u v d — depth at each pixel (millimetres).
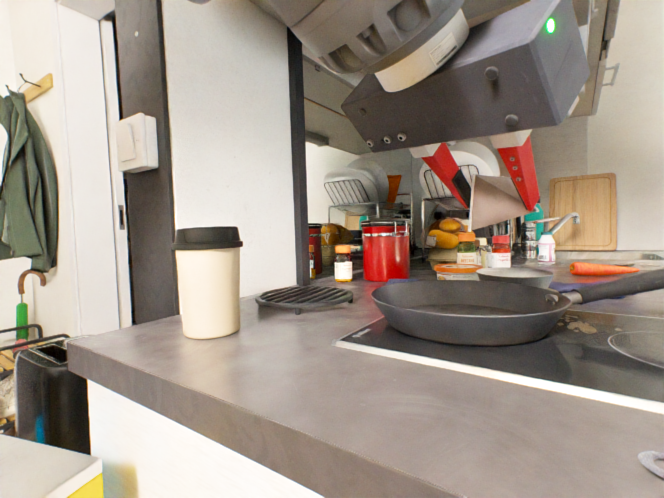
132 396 373
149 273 634
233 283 468
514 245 1622
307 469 238
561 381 294
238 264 480
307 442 237
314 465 235
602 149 1589
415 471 199
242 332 478
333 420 253
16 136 1532
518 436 229
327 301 575
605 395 271
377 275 869
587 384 288
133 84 626
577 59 171
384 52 170
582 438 226
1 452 392
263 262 758
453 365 335
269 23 773
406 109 221
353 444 225
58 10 1503
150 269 631
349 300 641
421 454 213
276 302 600
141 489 413
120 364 384
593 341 388
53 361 664
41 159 1614
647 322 454
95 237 1608
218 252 448
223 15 673
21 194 1532
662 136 1479
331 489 228
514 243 1623
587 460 205
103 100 1637
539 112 171
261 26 754
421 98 207
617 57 1545
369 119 250
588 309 546
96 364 418
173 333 485
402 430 238
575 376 303
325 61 196
